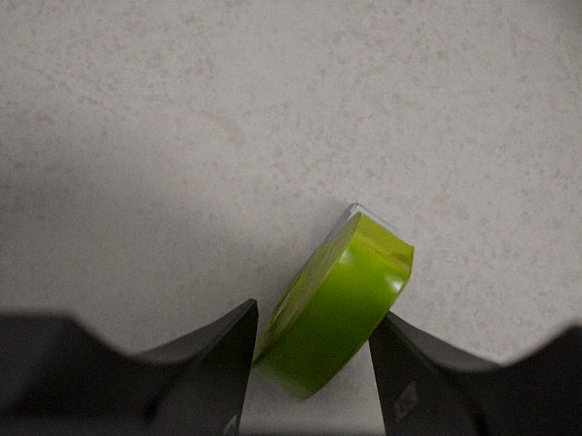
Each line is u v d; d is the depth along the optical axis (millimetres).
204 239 189
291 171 190
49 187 187
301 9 191
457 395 66
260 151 190
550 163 193
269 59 191
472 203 192
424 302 191
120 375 52
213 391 93
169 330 188
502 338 191
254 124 190
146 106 189
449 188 192
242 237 189
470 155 192
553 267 192
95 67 189
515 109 193
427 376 80
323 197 190
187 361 77
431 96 192
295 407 189
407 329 105
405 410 96
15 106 188
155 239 188
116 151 188
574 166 193
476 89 193
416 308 191
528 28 194
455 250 191
